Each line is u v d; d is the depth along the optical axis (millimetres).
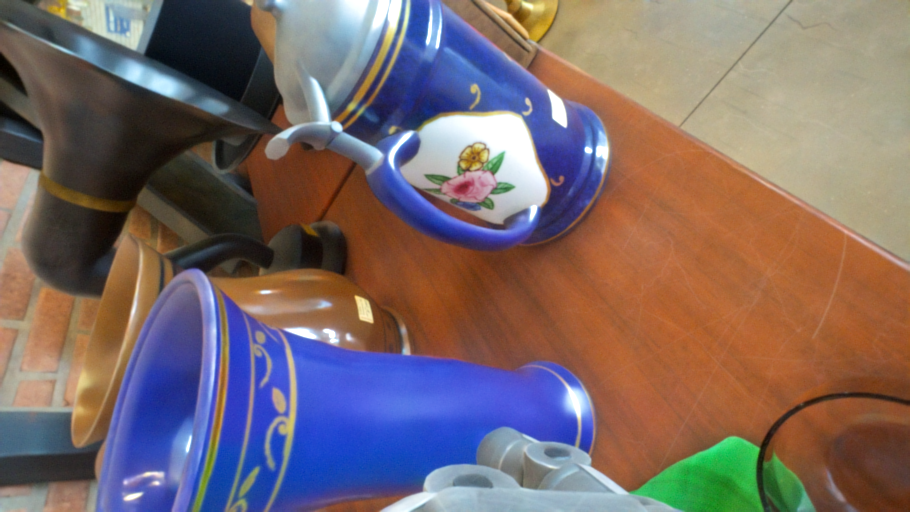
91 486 479
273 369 162
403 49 230
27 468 430
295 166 804
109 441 196
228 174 1028
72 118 384
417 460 208
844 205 1026
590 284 337
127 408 200
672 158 316
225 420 134
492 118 274
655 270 306
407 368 225
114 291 389
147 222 834
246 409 143
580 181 338
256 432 147
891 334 218
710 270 281
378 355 225
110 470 191
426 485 80
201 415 127
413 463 207
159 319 196
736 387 257
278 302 370
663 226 309
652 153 328
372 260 554
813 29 1158
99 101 368
